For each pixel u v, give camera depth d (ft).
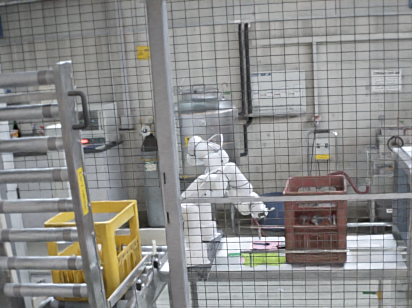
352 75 18.561
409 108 18.601
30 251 17.994
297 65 18.701
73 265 6.754
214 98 17.545
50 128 9.610
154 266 8.995
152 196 19.578
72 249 8.813
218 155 9.612
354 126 18.985
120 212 8.284
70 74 6.074
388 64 18.322
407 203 9.031
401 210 9.712
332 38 18.180
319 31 18.328
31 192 18.736
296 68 18.730
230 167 9.206
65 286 6.916
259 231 10.657
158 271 9.353
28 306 9.590
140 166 20.282
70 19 19.220
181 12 18.712
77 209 6.344
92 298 6.699
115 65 19.449
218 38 18.789
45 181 6.467
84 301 8.202
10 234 6.738
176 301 7.610
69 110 6.096
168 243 7.407
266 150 19.571
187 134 17.237
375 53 18.285
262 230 18.866
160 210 19.755
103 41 19.282
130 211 8.755
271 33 18.536
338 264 9.160
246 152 19.216
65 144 6.110
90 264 6.570
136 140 20.052
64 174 6.389
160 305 13.335
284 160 19.583
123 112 19.847
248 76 18.792
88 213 6.579
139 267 8.801
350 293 13.383
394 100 18.596
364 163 19.263
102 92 19.752
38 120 20.313
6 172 6.503
